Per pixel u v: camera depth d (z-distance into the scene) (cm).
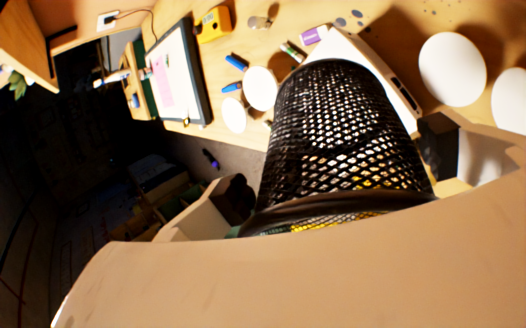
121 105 469.7
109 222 322.2
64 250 246.8
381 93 8.6
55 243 264.4
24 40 11.8
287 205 5.1
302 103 8.7
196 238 7.5
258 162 184.8
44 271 174.8
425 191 5.0
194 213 7.5
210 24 36.7
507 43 8.4
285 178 6.6
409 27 18.1
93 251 248.6
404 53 20.6
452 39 12.5
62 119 350.3
